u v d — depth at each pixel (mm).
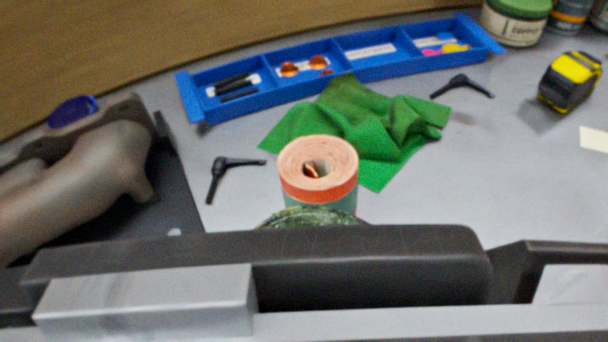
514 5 465
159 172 459
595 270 456
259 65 499
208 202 452
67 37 384
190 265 50
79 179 365
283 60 505
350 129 445
